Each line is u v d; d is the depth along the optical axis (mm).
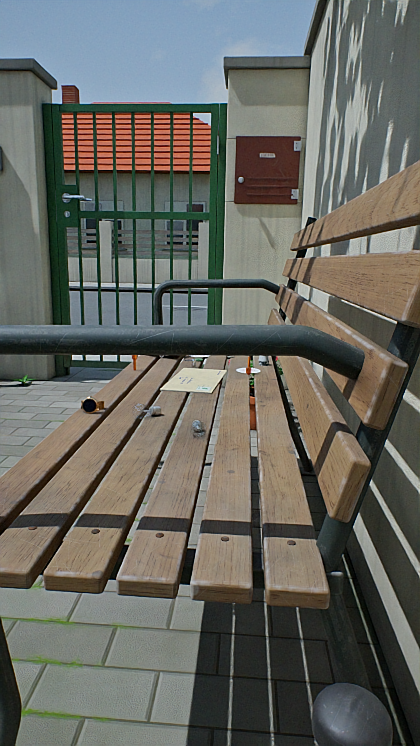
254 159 2529
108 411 917
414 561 767
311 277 910
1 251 2736
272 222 2597
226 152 2540
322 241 913
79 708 791
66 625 968
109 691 823
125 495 578
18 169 2634
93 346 446
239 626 976
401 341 426
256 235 2617
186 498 574
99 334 444
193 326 445
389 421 441
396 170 935
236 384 1108
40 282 2758
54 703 799
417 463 769
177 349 442
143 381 1118
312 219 1505
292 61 2409
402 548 825
